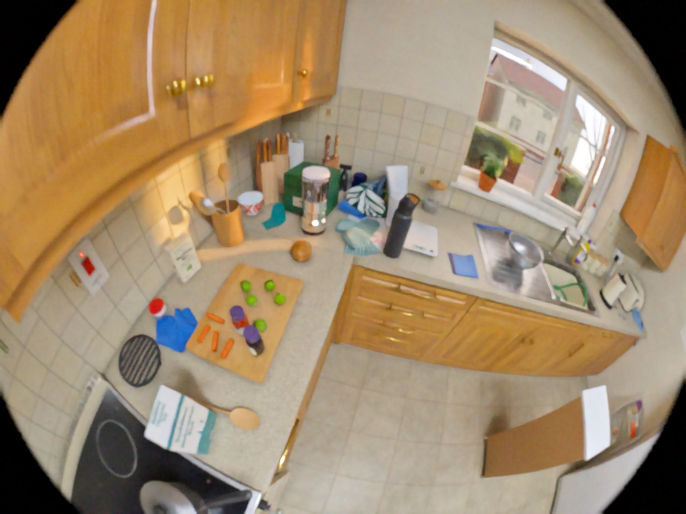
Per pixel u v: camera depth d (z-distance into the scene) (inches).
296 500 30.74
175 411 11.35
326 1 20.94
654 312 20.33
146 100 8.65
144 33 5.28
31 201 3.07
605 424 12.18
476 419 46.48
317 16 21.44
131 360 18.16
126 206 18.64
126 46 4.72
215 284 29.36
